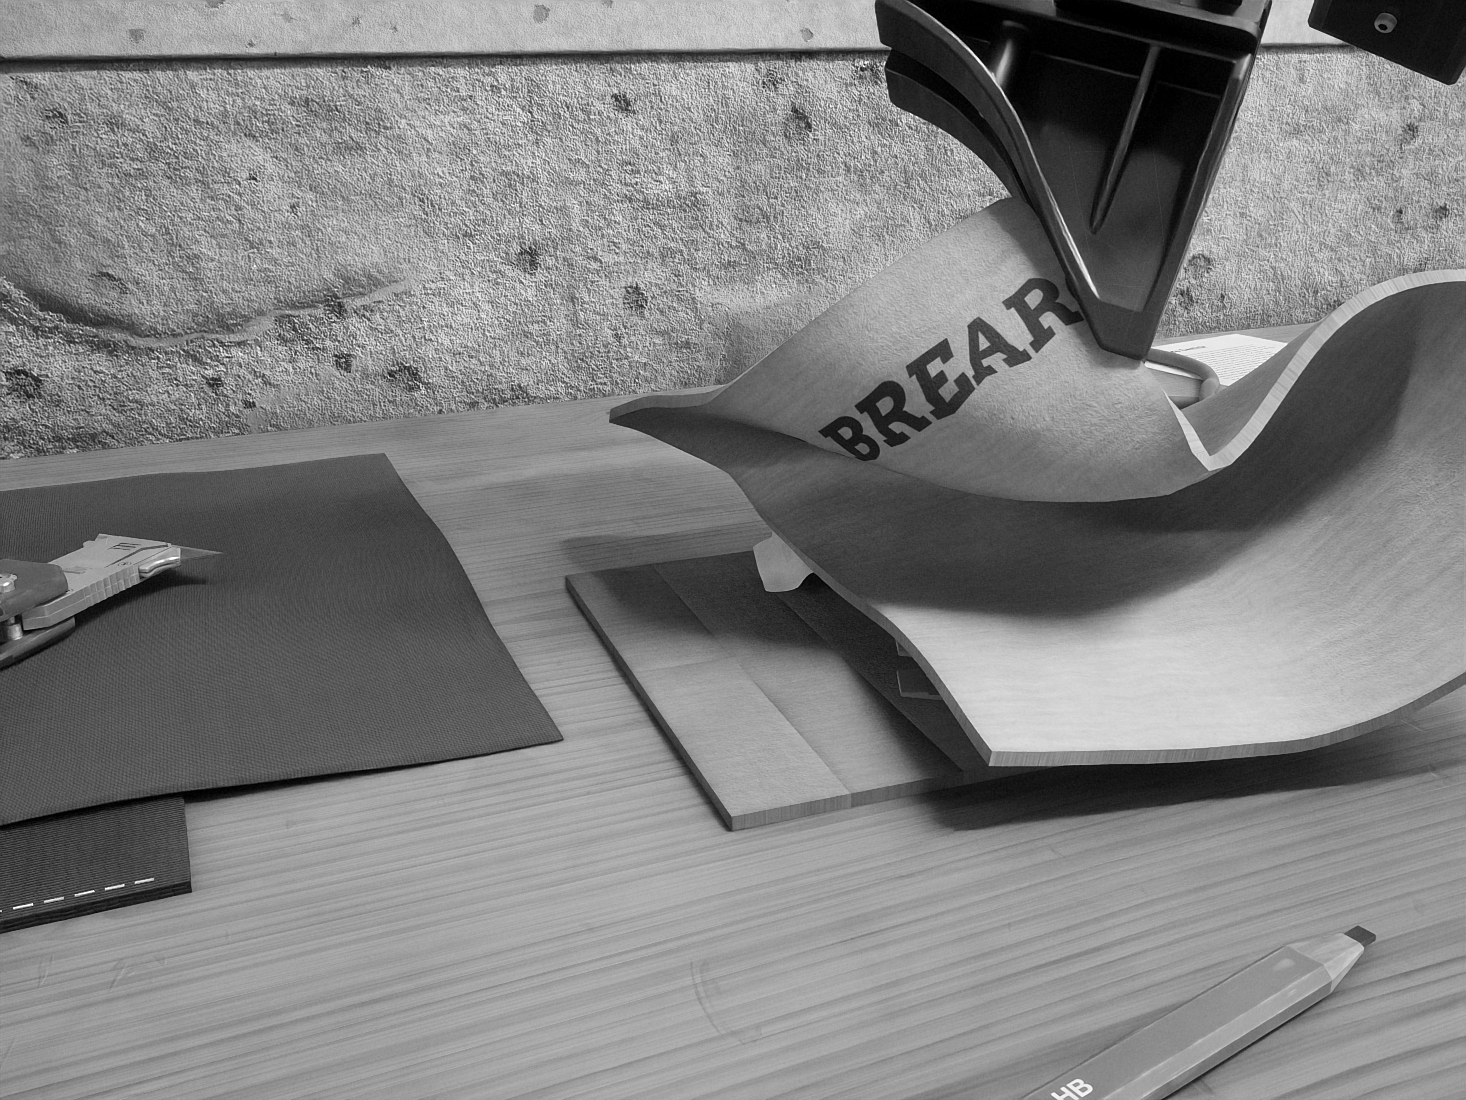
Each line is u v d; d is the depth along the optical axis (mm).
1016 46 371
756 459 508
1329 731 341
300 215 710
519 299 767
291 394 735
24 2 631
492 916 303
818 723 380
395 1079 255
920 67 406
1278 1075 253
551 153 750
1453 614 350
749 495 508
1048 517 458
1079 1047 261
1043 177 369
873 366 380
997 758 323
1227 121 352
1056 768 363
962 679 355
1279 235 961
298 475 627
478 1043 264
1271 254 963
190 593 488
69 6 639
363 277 731
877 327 379
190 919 304
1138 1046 250
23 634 438
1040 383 370
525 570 509
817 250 828
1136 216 367
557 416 729
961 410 375
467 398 773
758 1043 263
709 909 305
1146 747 333
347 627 457
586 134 754
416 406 763
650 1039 265
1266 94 920
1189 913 301
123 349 697
